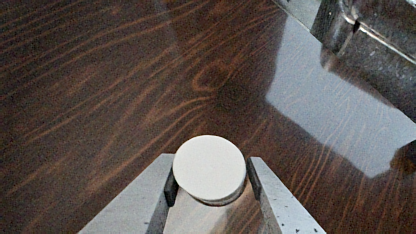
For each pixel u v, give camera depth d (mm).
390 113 519
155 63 325
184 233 278
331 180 394
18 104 248
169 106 316
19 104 249
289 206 69
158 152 292
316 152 398
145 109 301
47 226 229
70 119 264
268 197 72
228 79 368
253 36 417
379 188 436
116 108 287
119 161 272
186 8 374
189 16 372
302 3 1789
